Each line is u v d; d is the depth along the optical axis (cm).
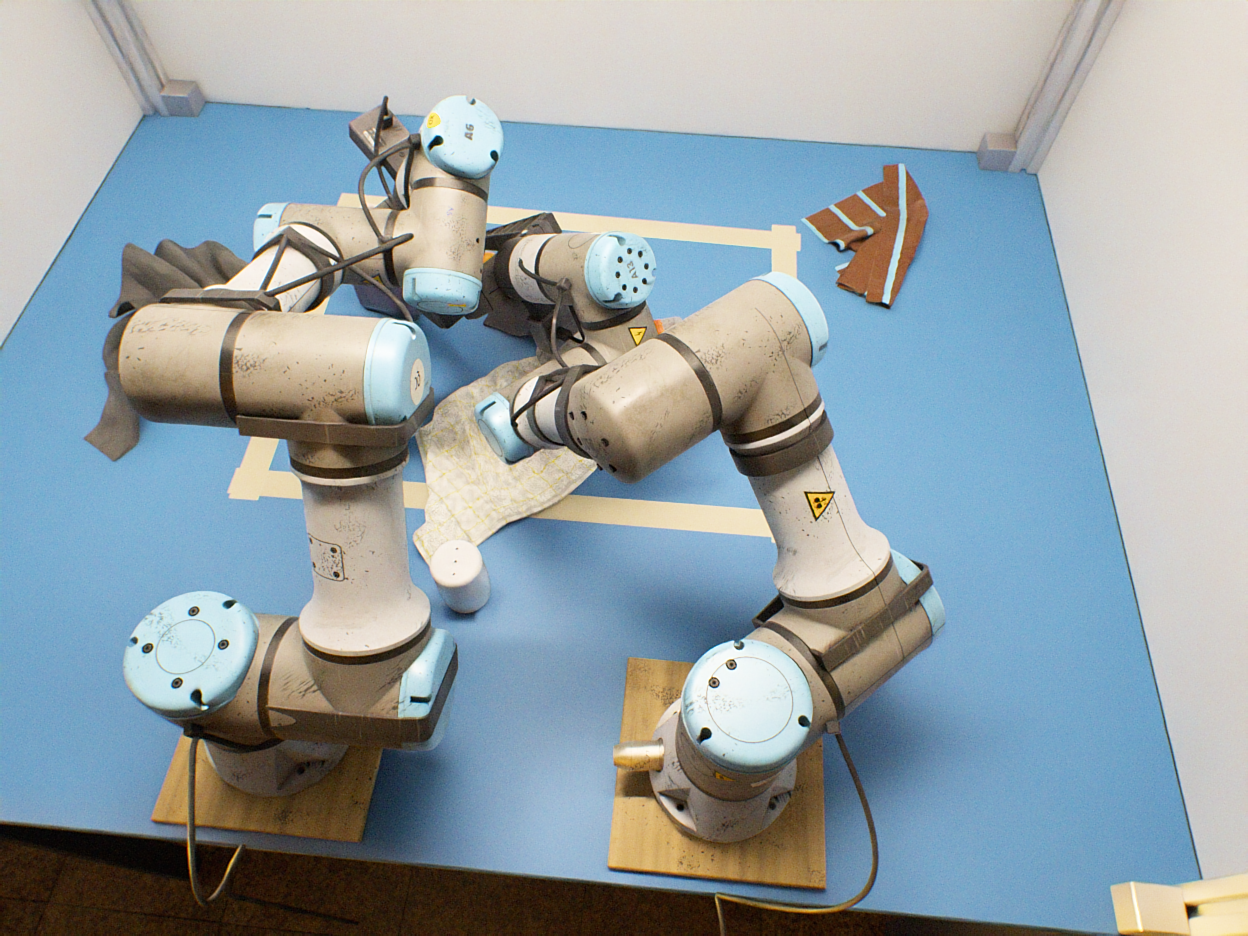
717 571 85.9
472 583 78.4
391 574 57.1
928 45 107.4
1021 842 72.9
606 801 74.3
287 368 49.3
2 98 97.6
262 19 112.7
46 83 104.0
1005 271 108.0
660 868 70.8
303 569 85.7
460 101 66.3
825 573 60.2
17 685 79.3
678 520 88.9
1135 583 85.1
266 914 142.0
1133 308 89.7
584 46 111.8
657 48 111.1
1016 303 105.1
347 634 56.8
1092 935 70.8
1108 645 82.1
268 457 92.5
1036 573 86.1
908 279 107.1
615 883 71.0
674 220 112.4
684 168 117.7
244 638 59.7
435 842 72.5
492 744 76.8
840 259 108.9
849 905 62.4
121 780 74.9
